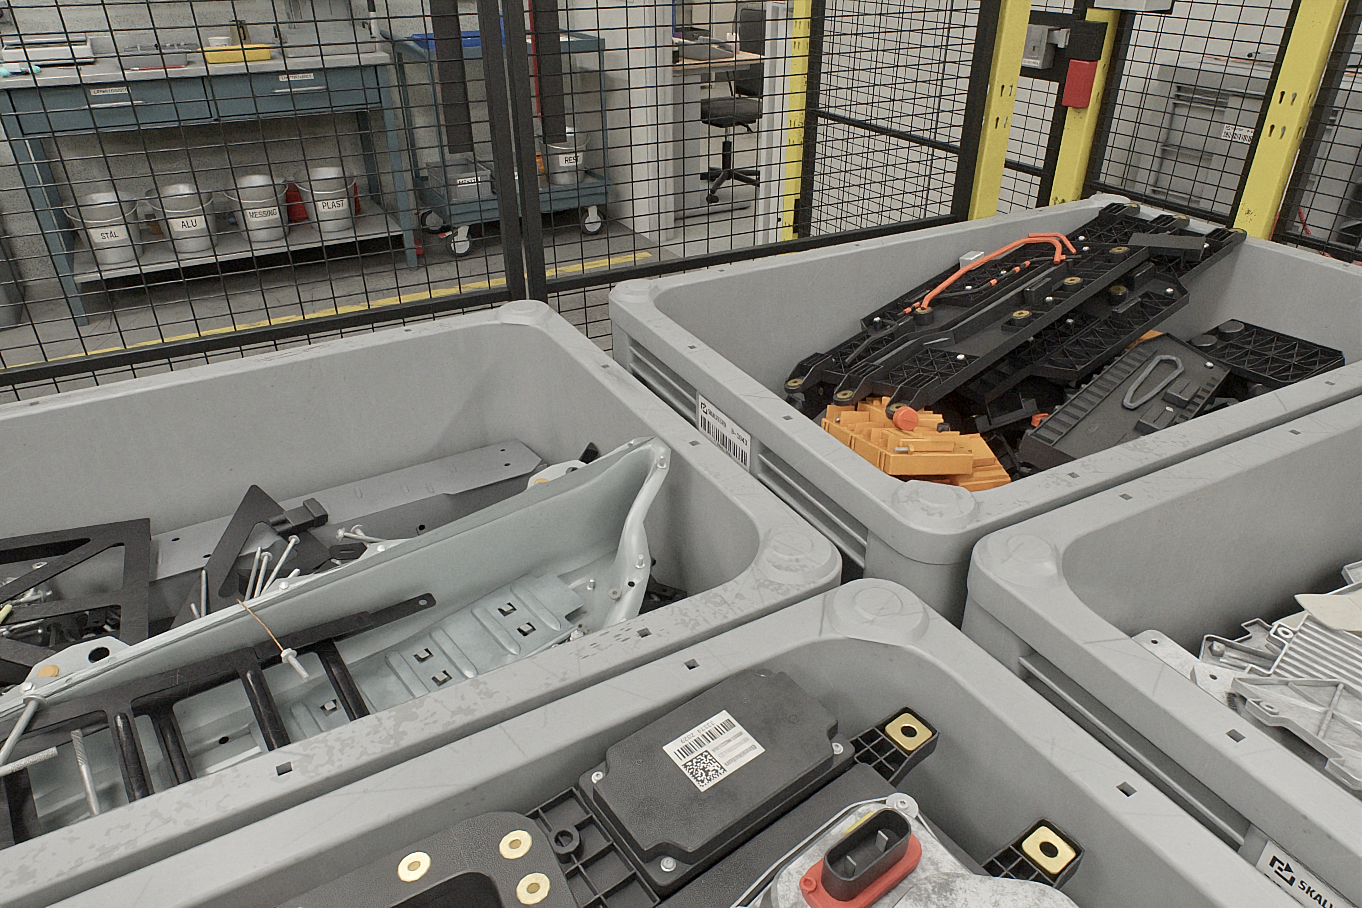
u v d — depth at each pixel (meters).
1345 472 1.134
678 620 0.792
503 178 1.427
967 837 0.770
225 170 3.971
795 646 0.767
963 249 1.792
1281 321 1.678
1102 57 2.014
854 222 3.378
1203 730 0.683
